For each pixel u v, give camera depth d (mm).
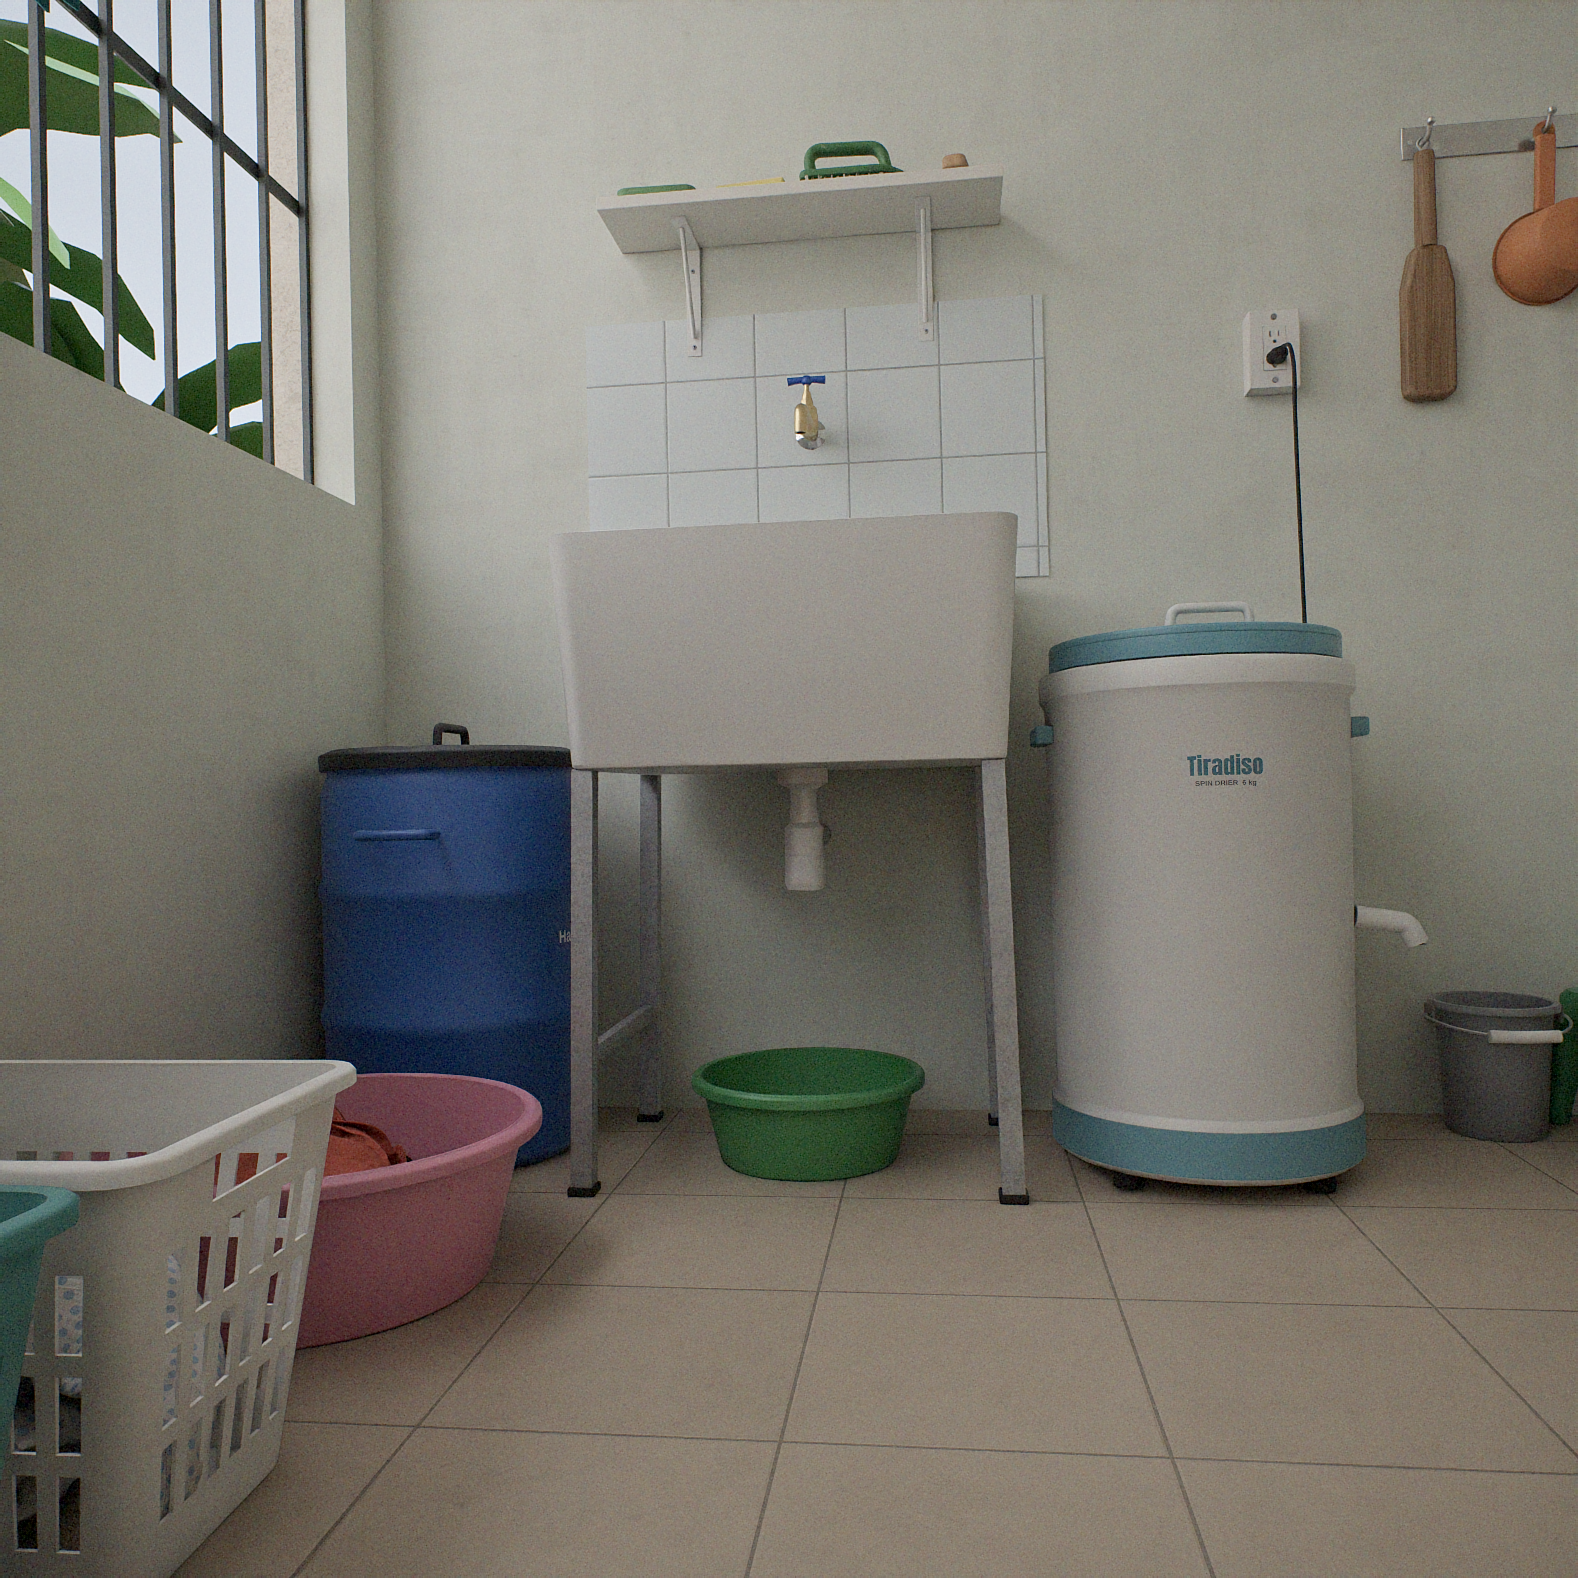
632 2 2082
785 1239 1435
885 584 1532
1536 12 1907
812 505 2037
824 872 1789
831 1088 1903
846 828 2032
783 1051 1918
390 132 2134
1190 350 1968
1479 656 1913
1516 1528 848
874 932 2026
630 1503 903
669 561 1563
